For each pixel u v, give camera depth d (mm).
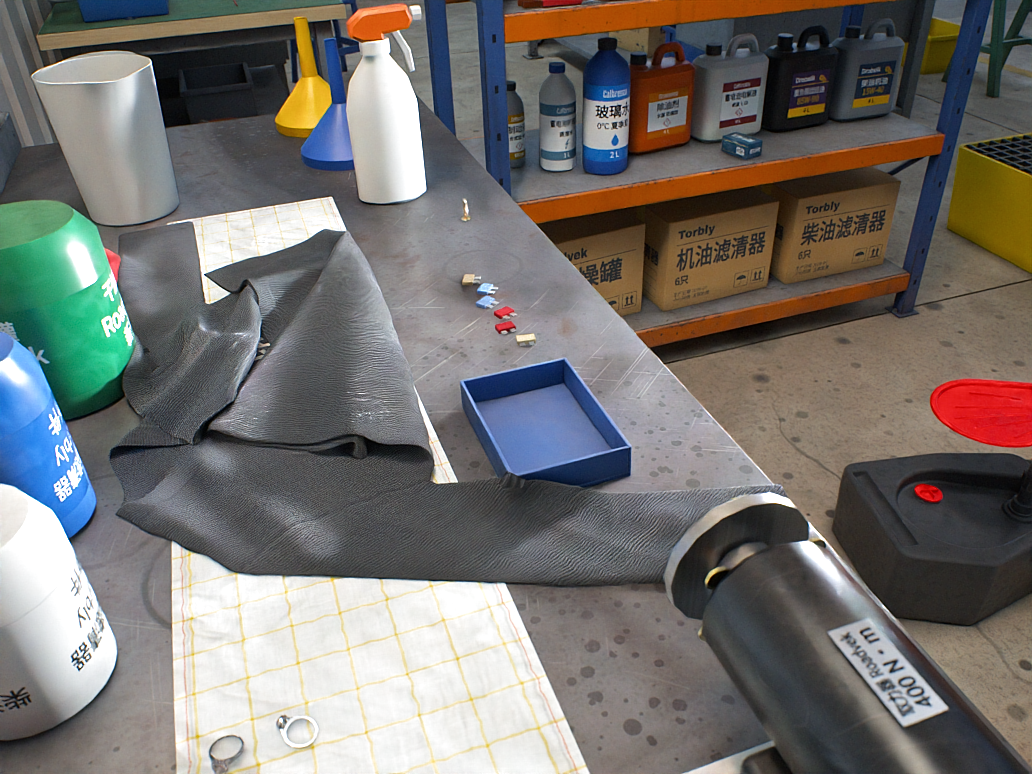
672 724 494
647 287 2366
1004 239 2797
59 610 479
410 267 993
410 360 827
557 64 1958
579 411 743
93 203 1102
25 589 454
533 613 565
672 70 2065
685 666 527
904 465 1716
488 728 494
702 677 520
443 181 1217
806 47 2190
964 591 1535
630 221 2184
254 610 572
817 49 2174
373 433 695
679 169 2062
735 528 442
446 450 710
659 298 2317
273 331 867
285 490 668
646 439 714
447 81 2168
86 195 1100
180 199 1191
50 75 1076
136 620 569
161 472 691
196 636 556
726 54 2141
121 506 660
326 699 513
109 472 699
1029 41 4411
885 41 2229
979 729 339
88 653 506
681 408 749
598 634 549
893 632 380
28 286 686
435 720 500
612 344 840
